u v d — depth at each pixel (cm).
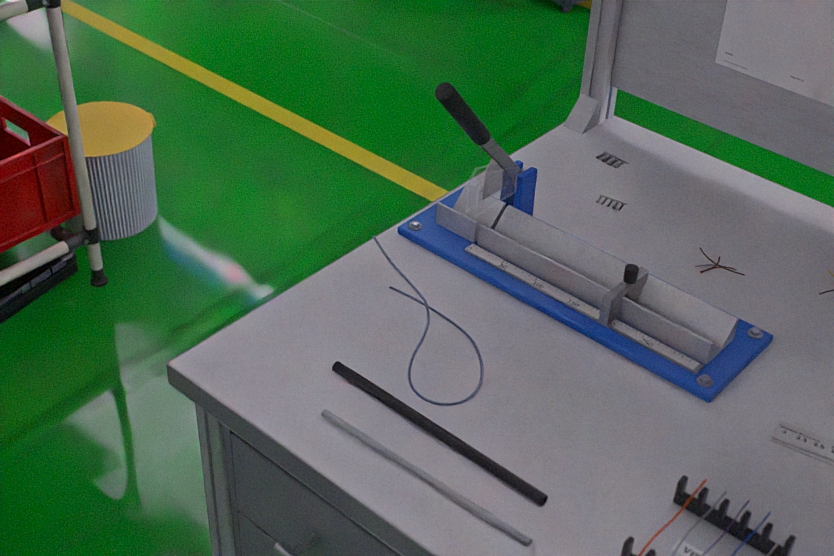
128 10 394.7
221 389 123.4
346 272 140.4
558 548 108.0
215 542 144.8
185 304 270.8
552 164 161.4
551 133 168.2
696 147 334.8
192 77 358.4
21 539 215.0
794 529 110.7
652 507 112.3
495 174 140.2
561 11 405.2
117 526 218.1
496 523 109.3
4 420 239.1
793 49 145.6
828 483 115.5
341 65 368.0
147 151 284.8
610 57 164.2
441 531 109.1
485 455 117.1
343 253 288.7
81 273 278.9
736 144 336.9
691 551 107.6
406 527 109.4
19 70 358.5
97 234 267.5
